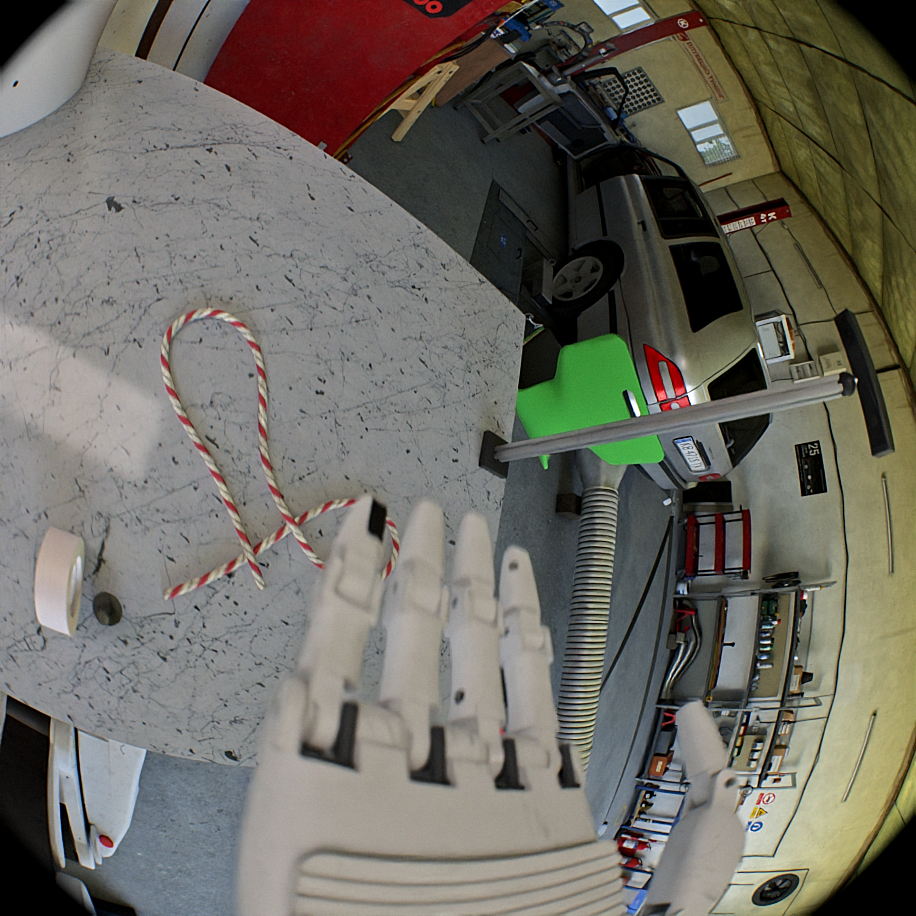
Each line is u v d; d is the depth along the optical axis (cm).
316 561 38.0
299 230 42.7
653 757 302.3
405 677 7.5
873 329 290.2
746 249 511.7
